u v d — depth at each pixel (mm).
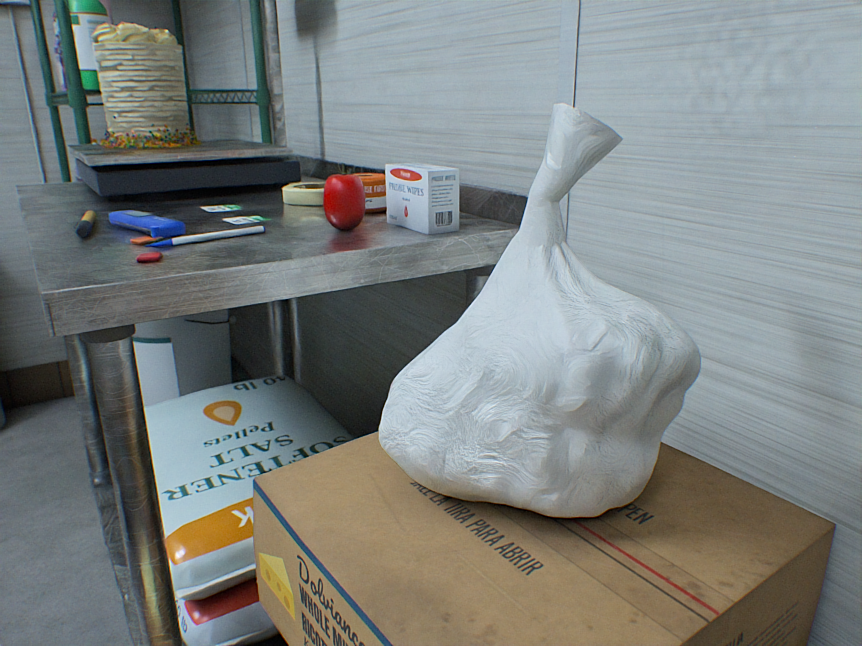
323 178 1352
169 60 1185
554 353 467
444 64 971
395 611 449
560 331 467
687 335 475
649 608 450
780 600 504
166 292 623
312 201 1016
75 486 1849
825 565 547
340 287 719
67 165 2059
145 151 1115
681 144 655
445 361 538
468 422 516
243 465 1117
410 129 1084
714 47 607
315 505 568
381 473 615
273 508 572
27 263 2240
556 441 492
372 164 1219
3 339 2263
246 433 1219
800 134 556
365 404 1446
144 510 696
